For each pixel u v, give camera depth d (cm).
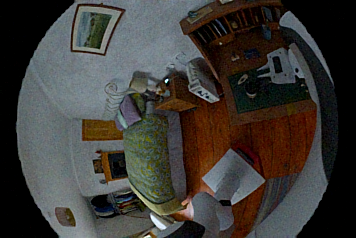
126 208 236.8
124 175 286.6
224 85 48.6
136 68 86.8
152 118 130.6
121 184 268.8
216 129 126.9
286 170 50.0
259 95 34.5
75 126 184.1
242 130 100.7
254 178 41.8
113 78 91.8
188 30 32.4
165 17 33.7
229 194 35.6
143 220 210.7
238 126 104.6
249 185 43.2
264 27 15.0
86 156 200.5
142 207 271.8
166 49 67.6
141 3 17.6
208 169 132.3
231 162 55.4
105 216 163.3
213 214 21.7
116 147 290.6
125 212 226.7
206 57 43.2
